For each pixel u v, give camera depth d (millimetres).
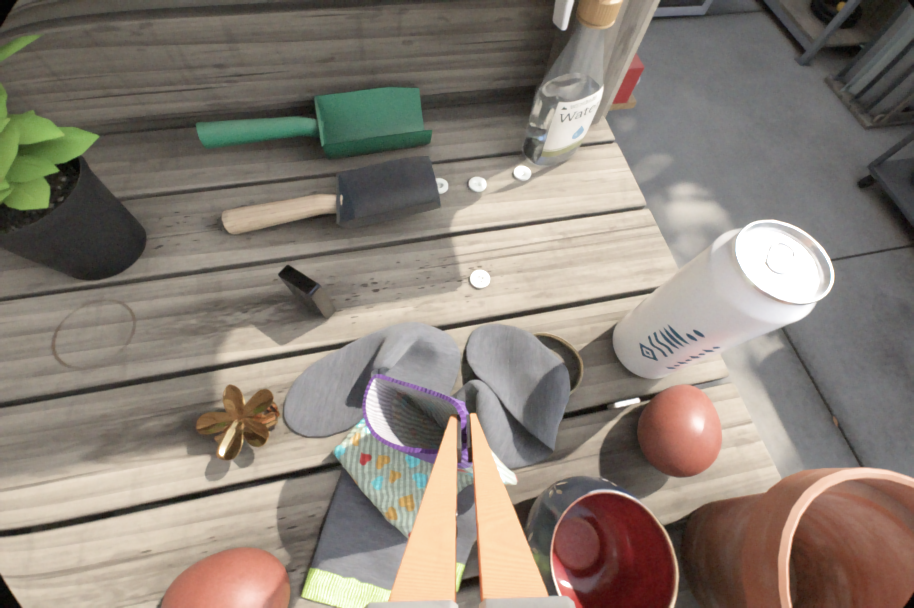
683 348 281
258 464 310
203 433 289
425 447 243
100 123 413
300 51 388
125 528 287
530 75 467
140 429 315
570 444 330
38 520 285
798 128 1808
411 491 291
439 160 454
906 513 228
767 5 2213
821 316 1406
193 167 426
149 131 443
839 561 269
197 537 288
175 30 351
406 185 400
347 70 415
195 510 294
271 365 343
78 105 392
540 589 89
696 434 281
